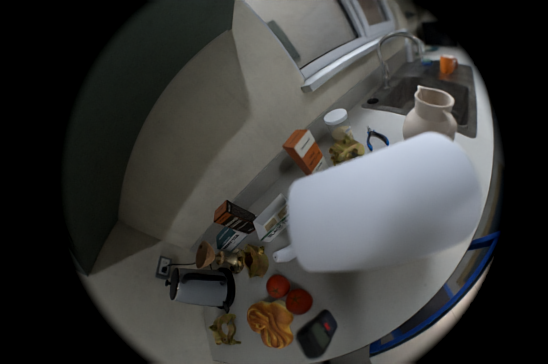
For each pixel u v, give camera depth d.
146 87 0.131
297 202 0.164
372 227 0.098
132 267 0.220
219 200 0.489
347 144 0.296
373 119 0.372
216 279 0.277
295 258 0.293
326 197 0.141
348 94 0.438
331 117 0.348
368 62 0.383
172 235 0.466
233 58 0.245
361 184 0.120
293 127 0.453
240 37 0.211
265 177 0.505
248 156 0.444
